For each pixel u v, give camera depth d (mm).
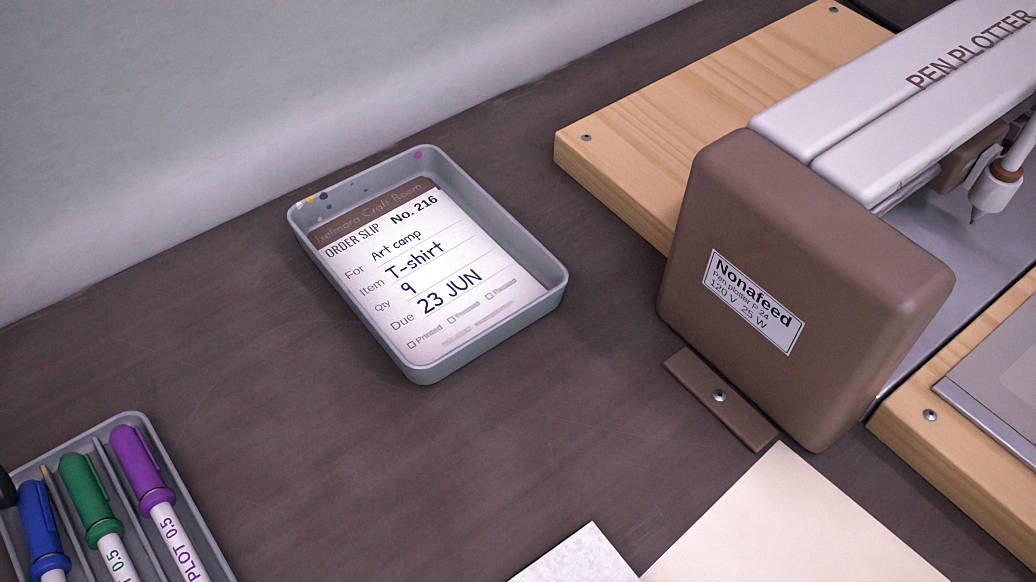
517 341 505
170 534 404
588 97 664
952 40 474
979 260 515
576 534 416
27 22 402
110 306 517
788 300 401
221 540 420
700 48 712
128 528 419
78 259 513
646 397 480
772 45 665
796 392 432
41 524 403
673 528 428
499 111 650
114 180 493
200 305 519
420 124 634
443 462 451
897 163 402
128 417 455
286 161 571
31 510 407
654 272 543
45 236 487
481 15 600
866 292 357
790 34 676
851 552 420
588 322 515
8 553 413
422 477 445
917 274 355
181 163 516
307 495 437
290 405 473
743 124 599
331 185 592
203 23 464
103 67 443
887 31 683
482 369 491
